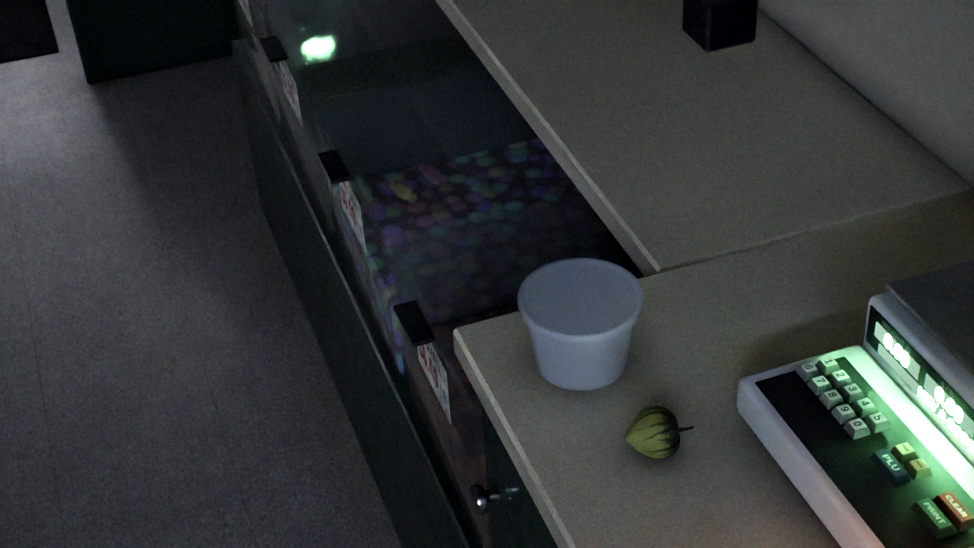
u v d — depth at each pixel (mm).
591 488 1225
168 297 3007
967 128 1552
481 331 1404
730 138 1671
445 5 2025
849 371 1250
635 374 1341
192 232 3198
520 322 1413
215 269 3080
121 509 2515
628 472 1238
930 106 1608
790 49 1838
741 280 1451
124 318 2956
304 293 2709
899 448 1155
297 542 2430
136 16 3708
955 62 1544
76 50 3933
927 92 1607
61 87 3767
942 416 1181
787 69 1796
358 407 2368
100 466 2605
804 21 1830
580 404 1311
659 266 1477
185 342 2882
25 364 2851
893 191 1566
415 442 1907
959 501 1106
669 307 1421
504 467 1428
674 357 1359
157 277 3066
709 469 1236
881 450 1154
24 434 2685
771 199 1565
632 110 1735
